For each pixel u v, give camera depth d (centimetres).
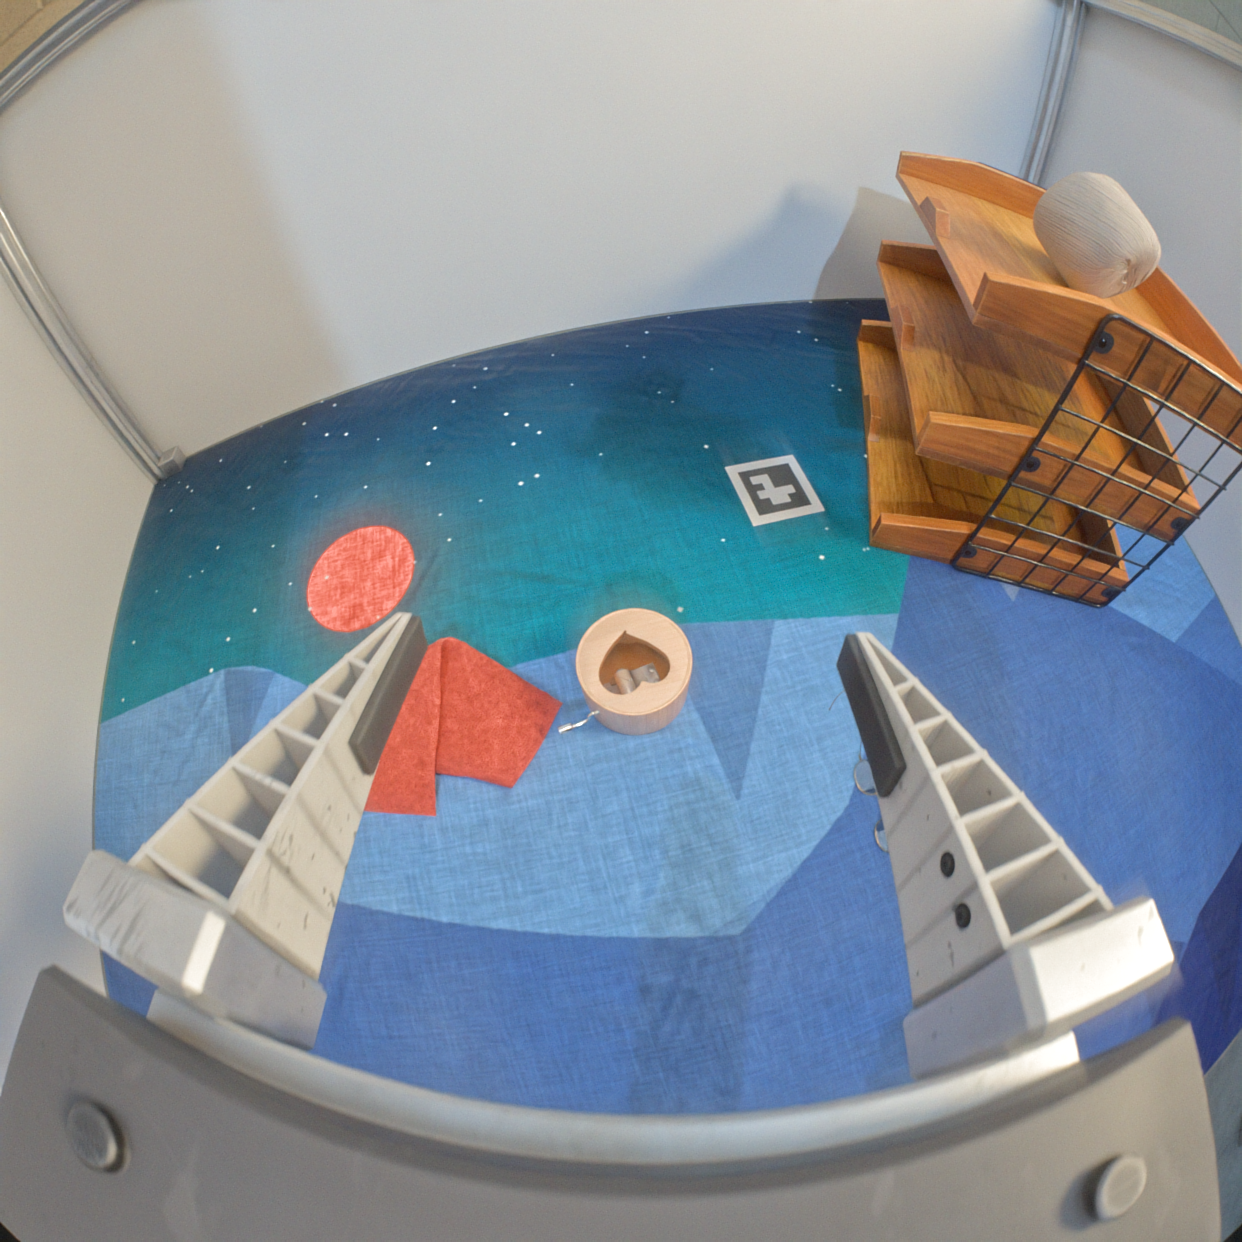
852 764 35.8
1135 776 31.9
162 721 39.1
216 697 40.2
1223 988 18.4
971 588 42.1
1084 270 23.7
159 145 24.7
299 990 5.0
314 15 21.3
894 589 42.5
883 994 27.4
